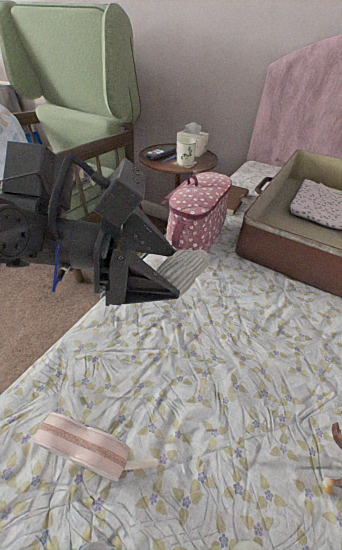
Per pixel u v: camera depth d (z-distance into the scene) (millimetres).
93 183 1167
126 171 249
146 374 392
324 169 919
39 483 289
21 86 1226
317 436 342
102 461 235
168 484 295
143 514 275
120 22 902
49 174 268
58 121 1252
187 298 513
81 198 1075
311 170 943
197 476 303
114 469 240
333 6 806
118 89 1005
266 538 268
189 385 382
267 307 505
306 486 301
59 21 990
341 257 477
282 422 351
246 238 567
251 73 1017
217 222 581
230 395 374
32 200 256
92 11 910
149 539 261
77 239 279
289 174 981
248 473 306
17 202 256
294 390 386
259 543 265
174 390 374
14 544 254
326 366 418
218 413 354
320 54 835
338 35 809
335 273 503
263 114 1021
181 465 309
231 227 715
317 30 855
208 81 1111
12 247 213
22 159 255
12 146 256
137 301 296
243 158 1238
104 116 1228
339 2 795
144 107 1335
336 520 281
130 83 1064
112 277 260
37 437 249
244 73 1029
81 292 1219
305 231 710
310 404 372
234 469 308
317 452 328
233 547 261
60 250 278
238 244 595
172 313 479
